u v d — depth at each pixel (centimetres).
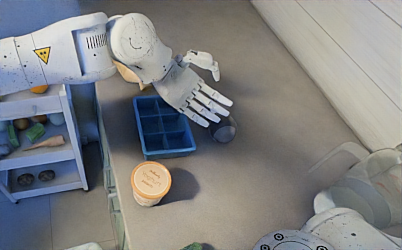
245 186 55.6
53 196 150.9
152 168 49.4
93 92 126.5
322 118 65.5
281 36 81.1
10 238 138.6
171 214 52.3
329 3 64.6
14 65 38.6
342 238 28.0
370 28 56.7
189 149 55.4
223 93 69.3
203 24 84.7
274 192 55.0
